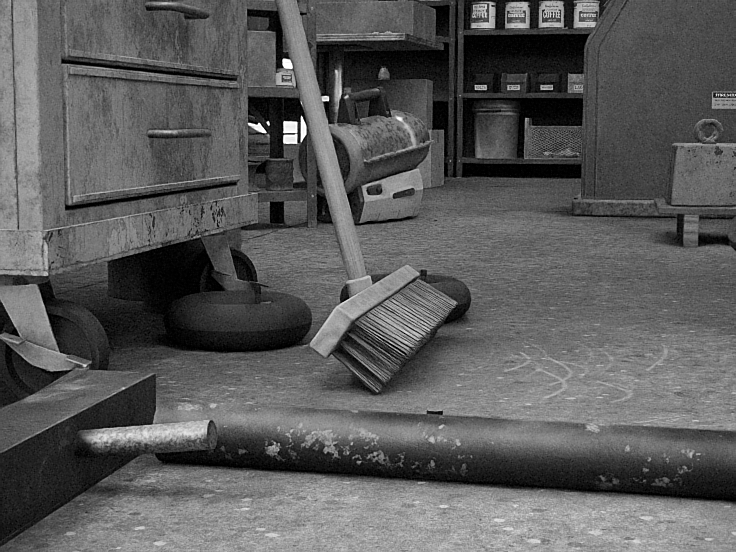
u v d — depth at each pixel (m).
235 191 1.998
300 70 1.689
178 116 1.731
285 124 7.894
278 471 1.182
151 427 1.080
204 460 1.191
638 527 1.020
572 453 1.102
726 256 3.131
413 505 1.078
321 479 1.156
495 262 2.975
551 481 1.115
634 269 2.842
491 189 6.293
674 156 3.393
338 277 2.675
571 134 7.920
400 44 5.990
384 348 1.532
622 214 4.442
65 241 1.382
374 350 1.508
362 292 1.620
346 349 1.513
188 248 2.047
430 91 6.576
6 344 1.421
